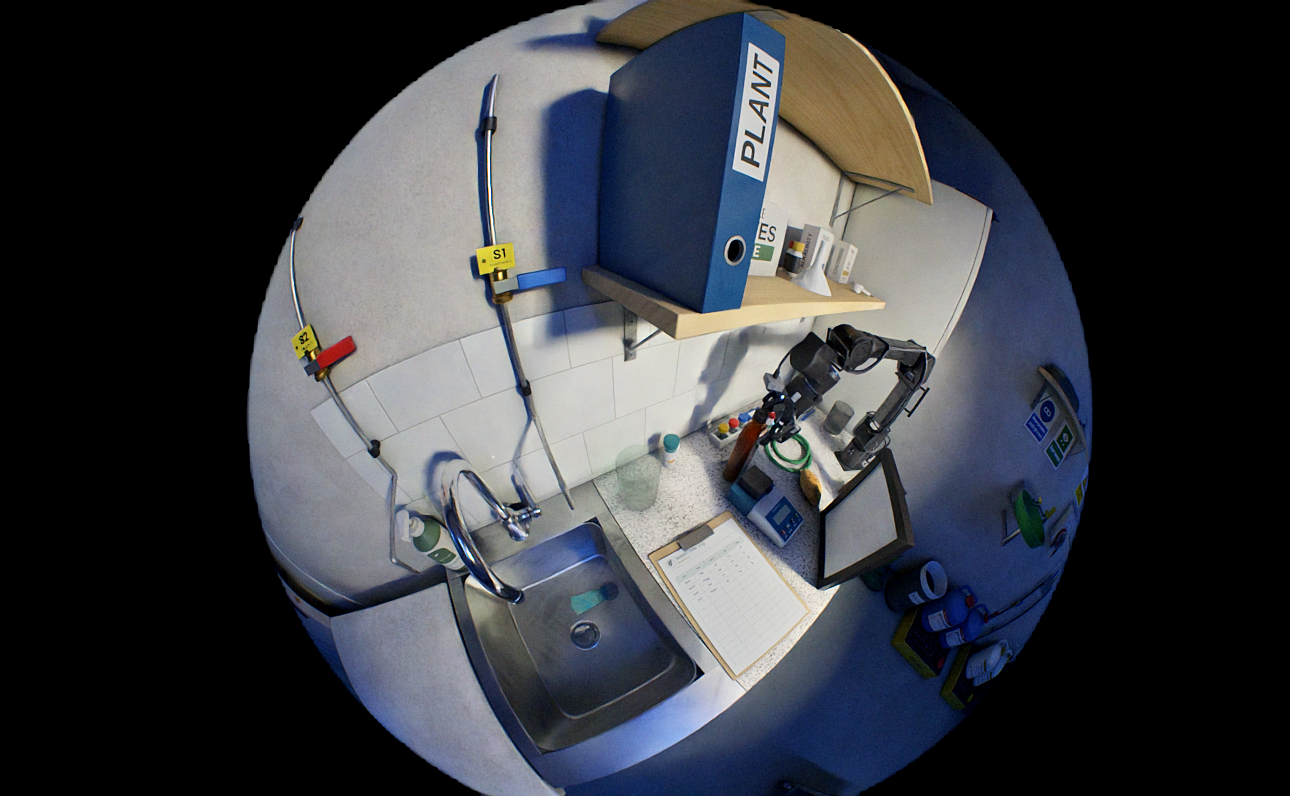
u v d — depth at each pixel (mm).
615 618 520
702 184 127
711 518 562
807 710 622
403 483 287
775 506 542
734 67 57
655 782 356
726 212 133
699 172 124
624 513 552
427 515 349
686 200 144
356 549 244
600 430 523
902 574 1101
